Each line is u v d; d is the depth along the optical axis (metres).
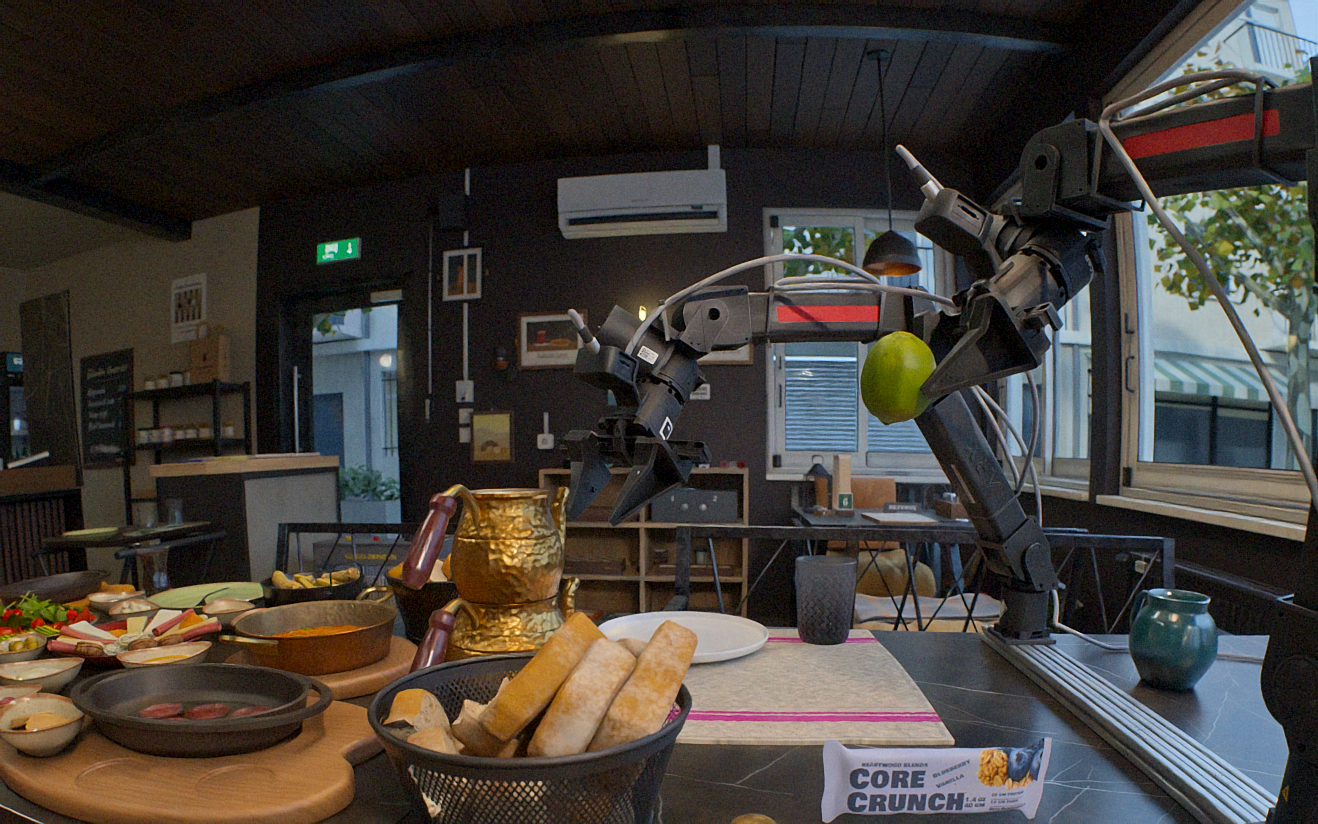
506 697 0.414
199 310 4.261
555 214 3.839
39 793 0.429
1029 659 0.754
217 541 2.098
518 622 0.655
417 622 0.939
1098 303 2.229
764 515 3.920
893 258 2.544
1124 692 0.624
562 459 4.044
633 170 3.737
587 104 3.101
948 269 3.615
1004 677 0.759
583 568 3.788
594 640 0.466
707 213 3.591
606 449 0.710
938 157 3.466
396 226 3.984
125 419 4.103
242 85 2.551
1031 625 0.814
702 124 3.330
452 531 1.929
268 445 4.320
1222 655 0.768
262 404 4.287
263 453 4.334
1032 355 0.443
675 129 3.402
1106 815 0.437
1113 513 2.212
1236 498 1.646
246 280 4.183
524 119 3.242
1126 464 2.208
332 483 2.611
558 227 3.848
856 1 2.142
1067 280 0.473
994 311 0.447
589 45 2.393
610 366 0.628
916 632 0.973
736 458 3.897
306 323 4.323
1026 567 0.789
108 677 0.583
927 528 1.802
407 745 0.387
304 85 2.513
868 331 0.733
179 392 4.050
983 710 0.662
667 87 2.930
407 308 4.049
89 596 1.071
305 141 3.238
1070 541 1.611
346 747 0.551
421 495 4.205
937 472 3.795
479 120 3.221
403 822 0.471
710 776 0.549
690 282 3.790
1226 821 0.374
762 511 3.918
